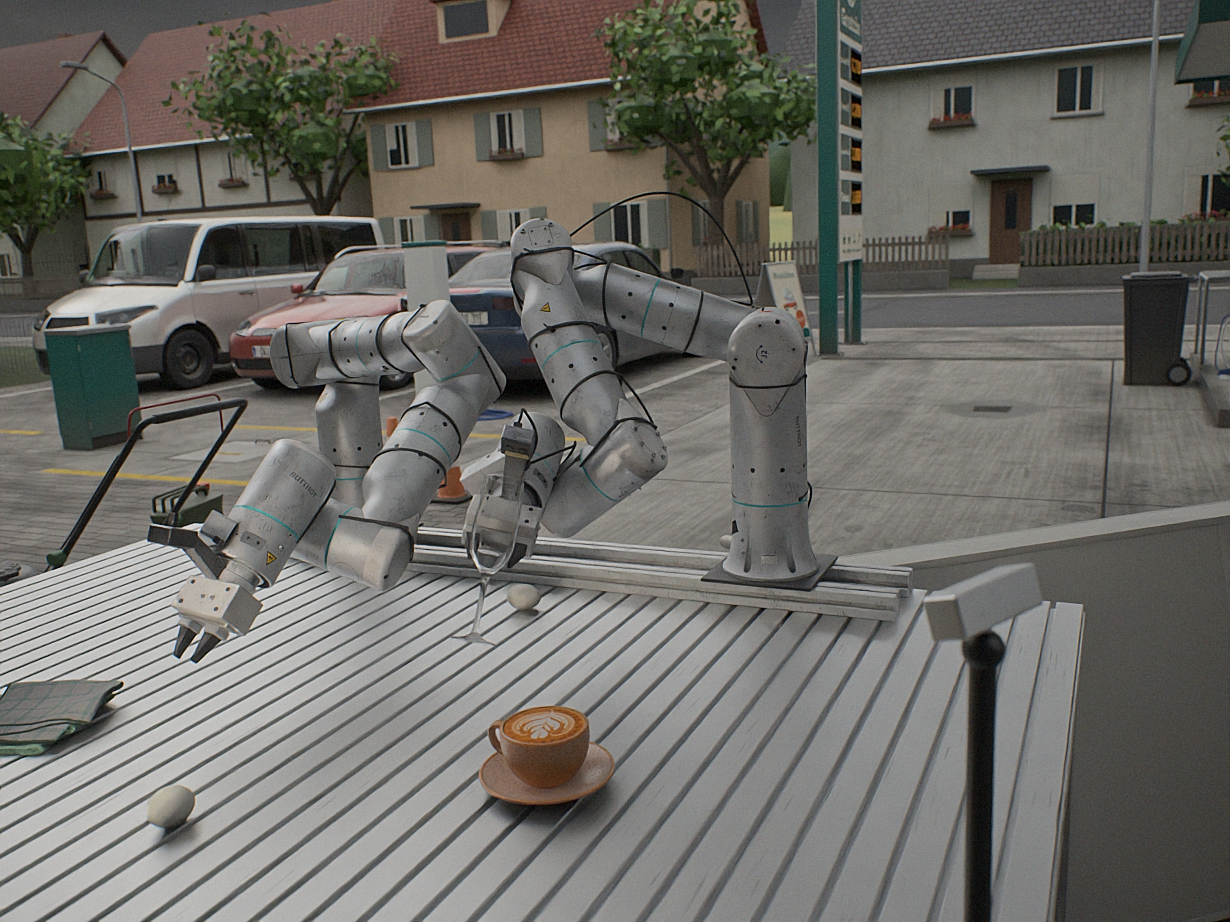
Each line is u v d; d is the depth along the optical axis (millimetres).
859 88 12585
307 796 1200
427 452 1618
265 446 8223
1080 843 1976
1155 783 2029
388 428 6285
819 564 1789
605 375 1619
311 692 1485
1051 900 970
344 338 1886
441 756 1278
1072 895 1964
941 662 1479
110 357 8493
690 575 1784
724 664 1510
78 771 1286
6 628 1820
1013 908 943
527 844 1081
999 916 933
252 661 1610
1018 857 1018
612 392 1605
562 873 1029
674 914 958
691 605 1758
